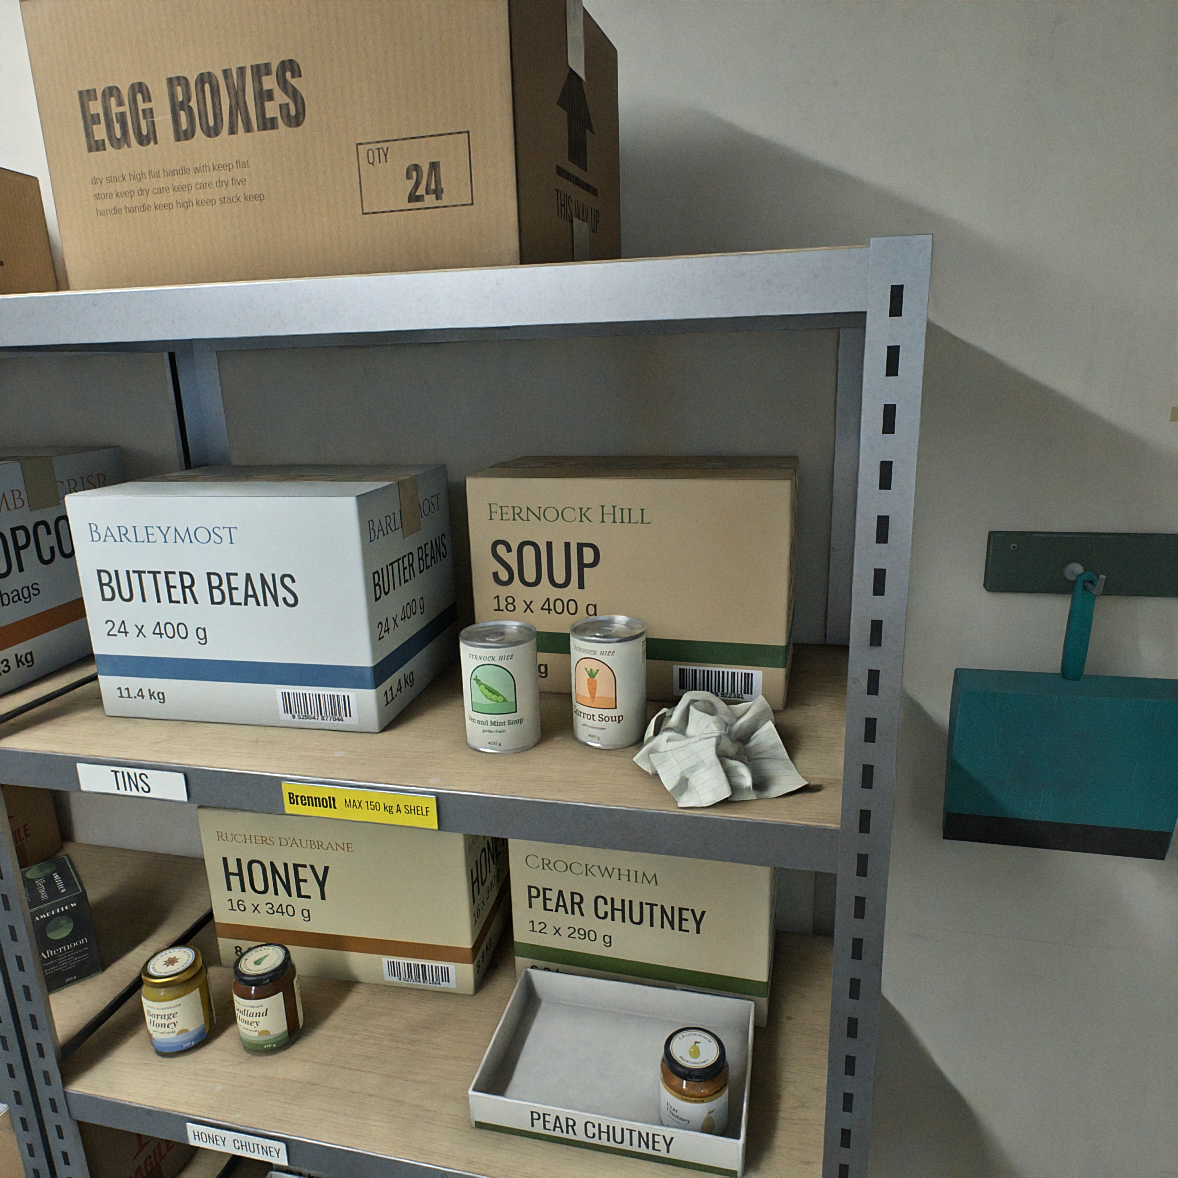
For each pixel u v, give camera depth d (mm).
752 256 578
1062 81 882
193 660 882
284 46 665
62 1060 1013
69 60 721
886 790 649
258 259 718
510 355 1092
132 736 873
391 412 1150
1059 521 990
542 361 1084
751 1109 919
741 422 1046
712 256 586
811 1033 1019
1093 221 907
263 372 1180
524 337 1073
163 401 1229
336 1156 896
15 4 1128
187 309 686
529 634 816
